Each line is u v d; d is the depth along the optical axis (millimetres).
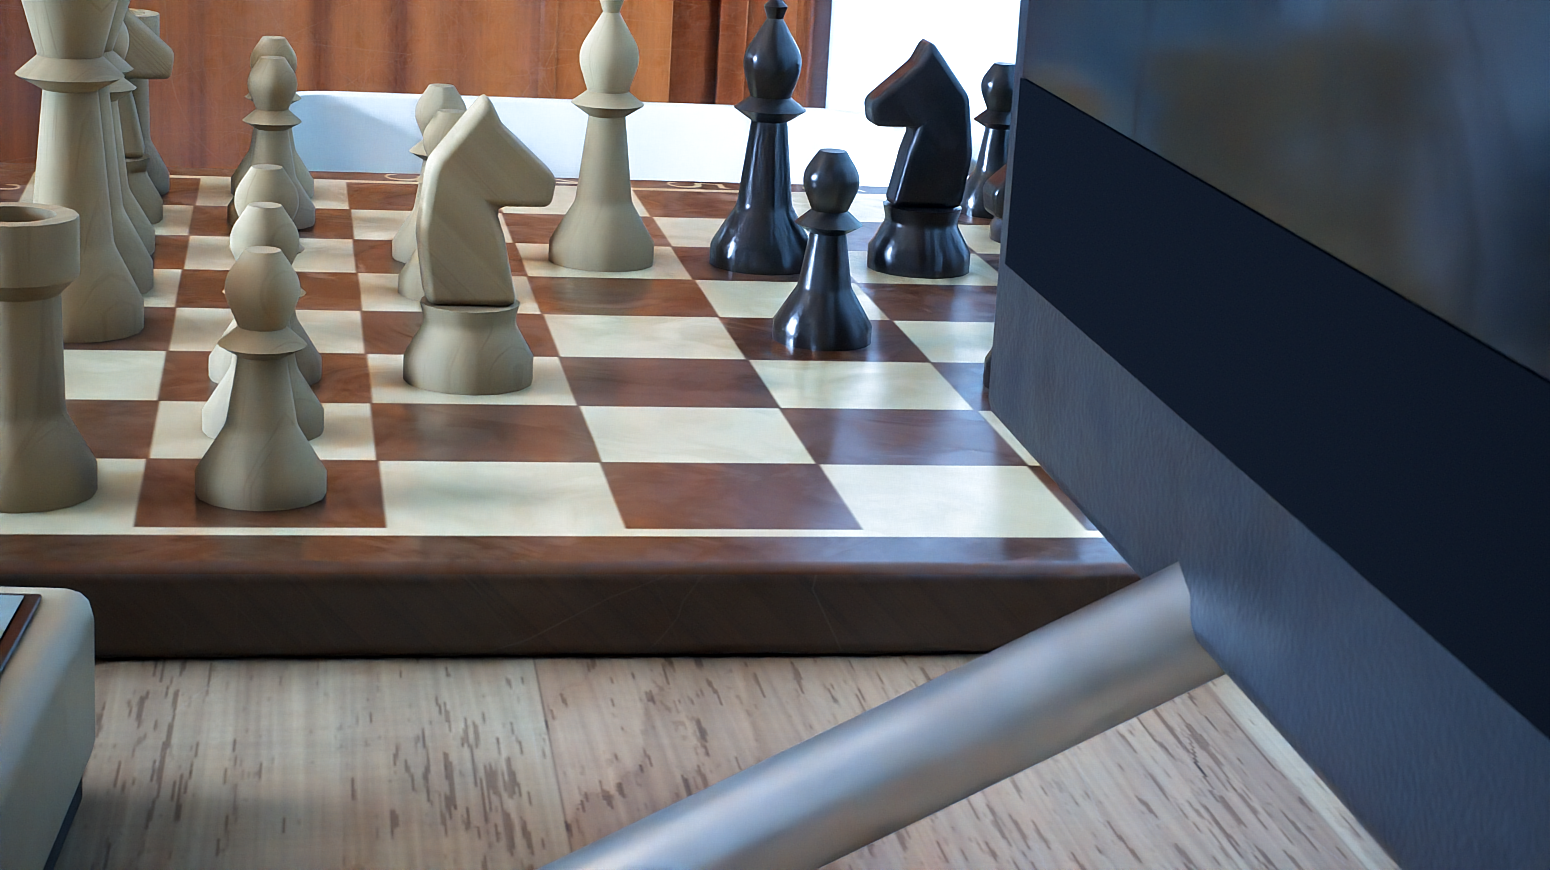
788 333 583
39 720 322
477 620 427
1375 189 234
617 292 626
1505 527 206
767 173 655
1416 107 225
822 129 1462
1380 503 231
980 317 623
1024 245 351
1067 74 333
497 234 527
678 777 387
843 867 360
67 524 433
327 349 556
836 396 543
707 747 399
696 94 2639
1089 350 323
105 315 551
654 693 419
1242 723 421
